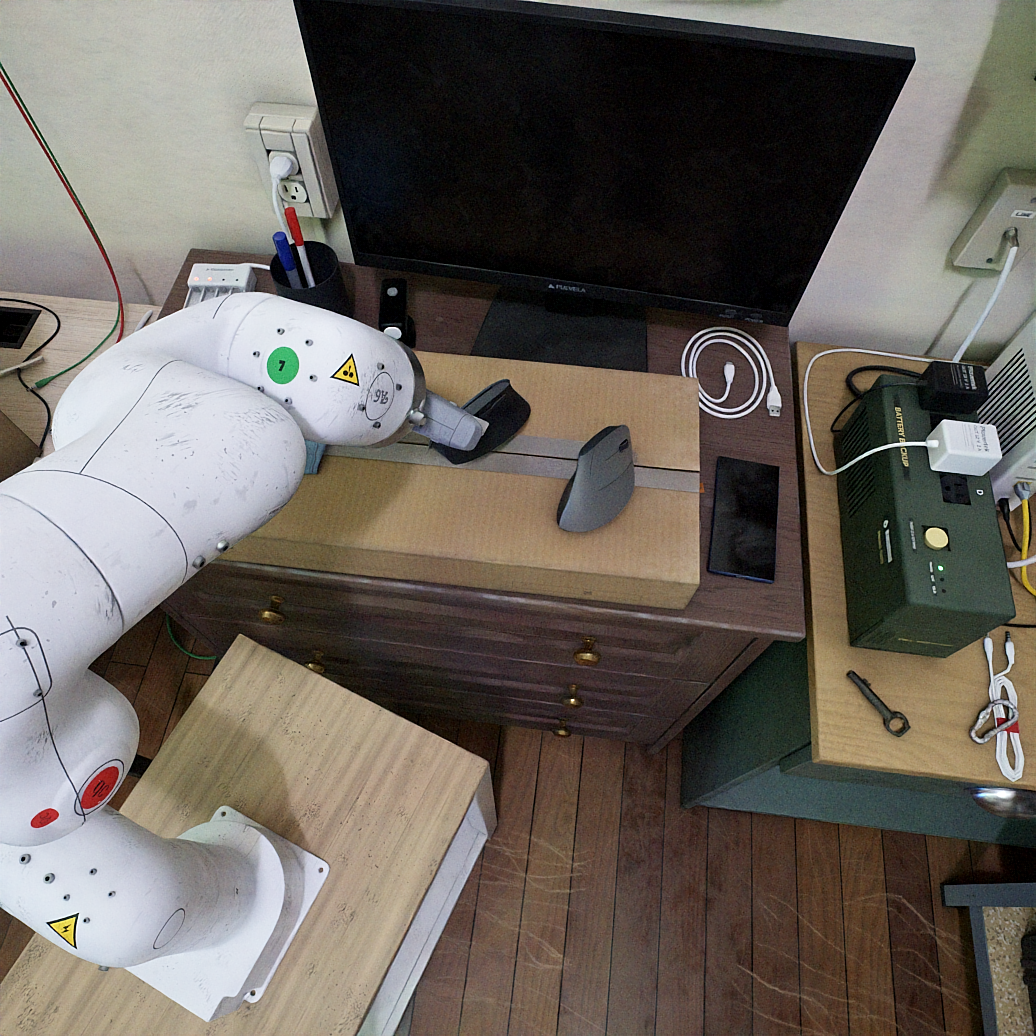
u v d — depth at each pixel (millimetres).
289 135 795
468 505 736
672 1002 1277
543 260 786
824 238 694
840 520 882
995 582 694
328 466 755
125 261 1072
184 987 590
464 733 1489
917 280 915
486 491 743
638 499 740
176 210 973
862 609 783
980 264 846
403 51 610
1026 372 793
